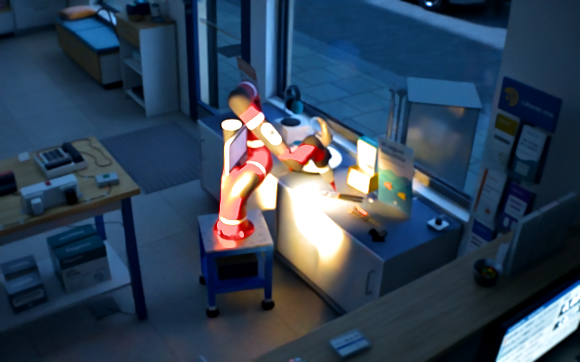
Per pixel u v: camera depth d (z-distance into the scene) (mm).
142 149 4883
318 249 3236
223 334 3137
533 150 2262
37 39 7464
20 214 2561
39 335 3067
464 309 1766
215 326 3186
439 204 3122
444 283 1869
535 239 1905
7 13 7338
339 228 2962
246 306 3328
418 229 2958
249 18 4138
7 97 5809
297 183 3311
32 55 6917
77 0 7415
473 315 1743
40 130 5168
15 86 6063
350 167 3274
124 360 2951
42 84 6108
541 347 1876
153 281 3486
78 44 6220
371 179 3205
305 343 1641
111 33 6190
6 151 4823
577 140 2329
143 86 5246
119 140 5014
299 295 3418
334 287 3210
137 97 5570
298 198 3202
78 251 2976
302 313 3290
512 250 1854
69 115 5443
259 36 4095
